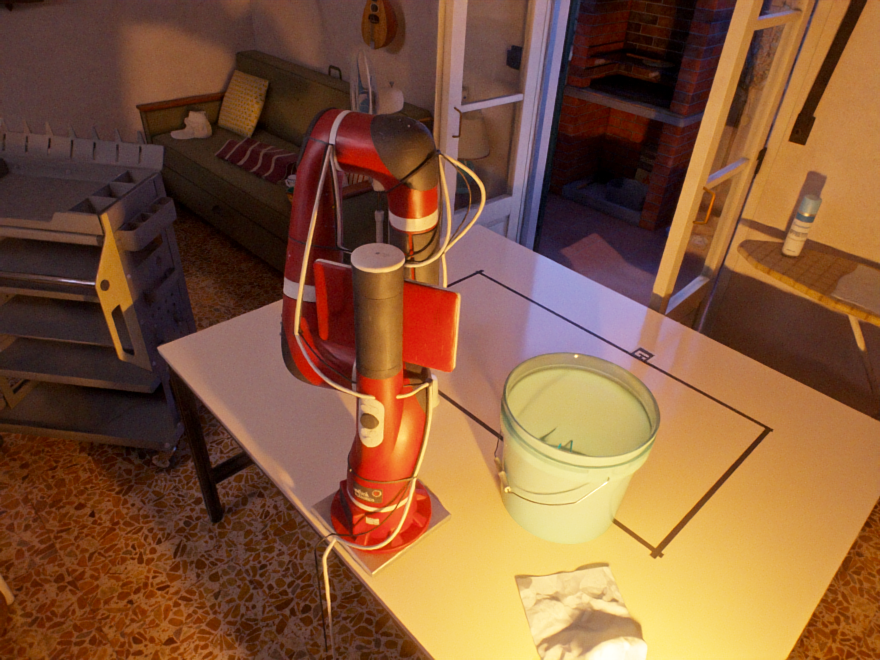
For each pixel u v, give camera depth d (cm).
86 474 226.2
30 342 231.1
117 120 389.5
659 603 116.1
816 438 155.9
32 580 191.3
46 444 236.9
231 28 415.4
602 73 436.7
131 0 366.1
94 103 375.9
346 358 111.2
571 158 456.5
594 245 404.5
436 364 103.1
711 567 123.2
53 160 205.2
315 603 190.5
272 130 416.3
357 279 92.0
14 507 212.7
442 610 112.4
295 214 108.1
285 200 327.2
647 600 116.4
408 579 117.1
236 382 160.5
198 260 358.4
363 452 111.0
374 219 318.1
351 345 107.3
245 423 148.5
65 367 220.6
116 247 182.3
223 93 424.6
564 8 286.0
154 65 390.9
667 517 132.7
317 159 103.8
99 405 238.6
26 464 228.3
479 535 126.2
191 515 214.2
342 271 99.0
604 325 192.6
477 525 128.2
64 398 240.6
